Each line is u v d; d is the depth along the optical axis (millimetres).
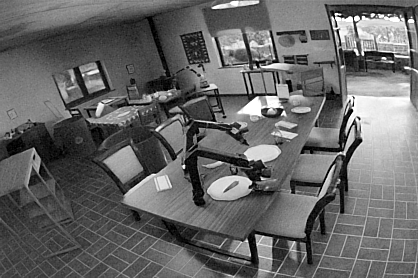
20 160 2172
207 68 5947
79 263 1838
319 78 4699
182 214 1362
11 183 1678
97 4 2767
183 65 6237
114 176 2065
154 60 6596
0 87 3622
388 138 2791
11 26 2159
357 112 3787
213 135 2326
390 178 2081
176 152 2539
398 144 2592
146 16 5321
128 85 5827
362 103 4121
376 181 2118
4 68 3605
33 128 3908
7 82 3728
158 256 1867
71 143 4073
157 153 2673
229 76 5784
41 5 1893
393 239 1386
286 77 3778
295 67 3794
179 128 2619
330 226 1781
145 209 1462
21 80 3976
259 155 1767
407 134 2738
